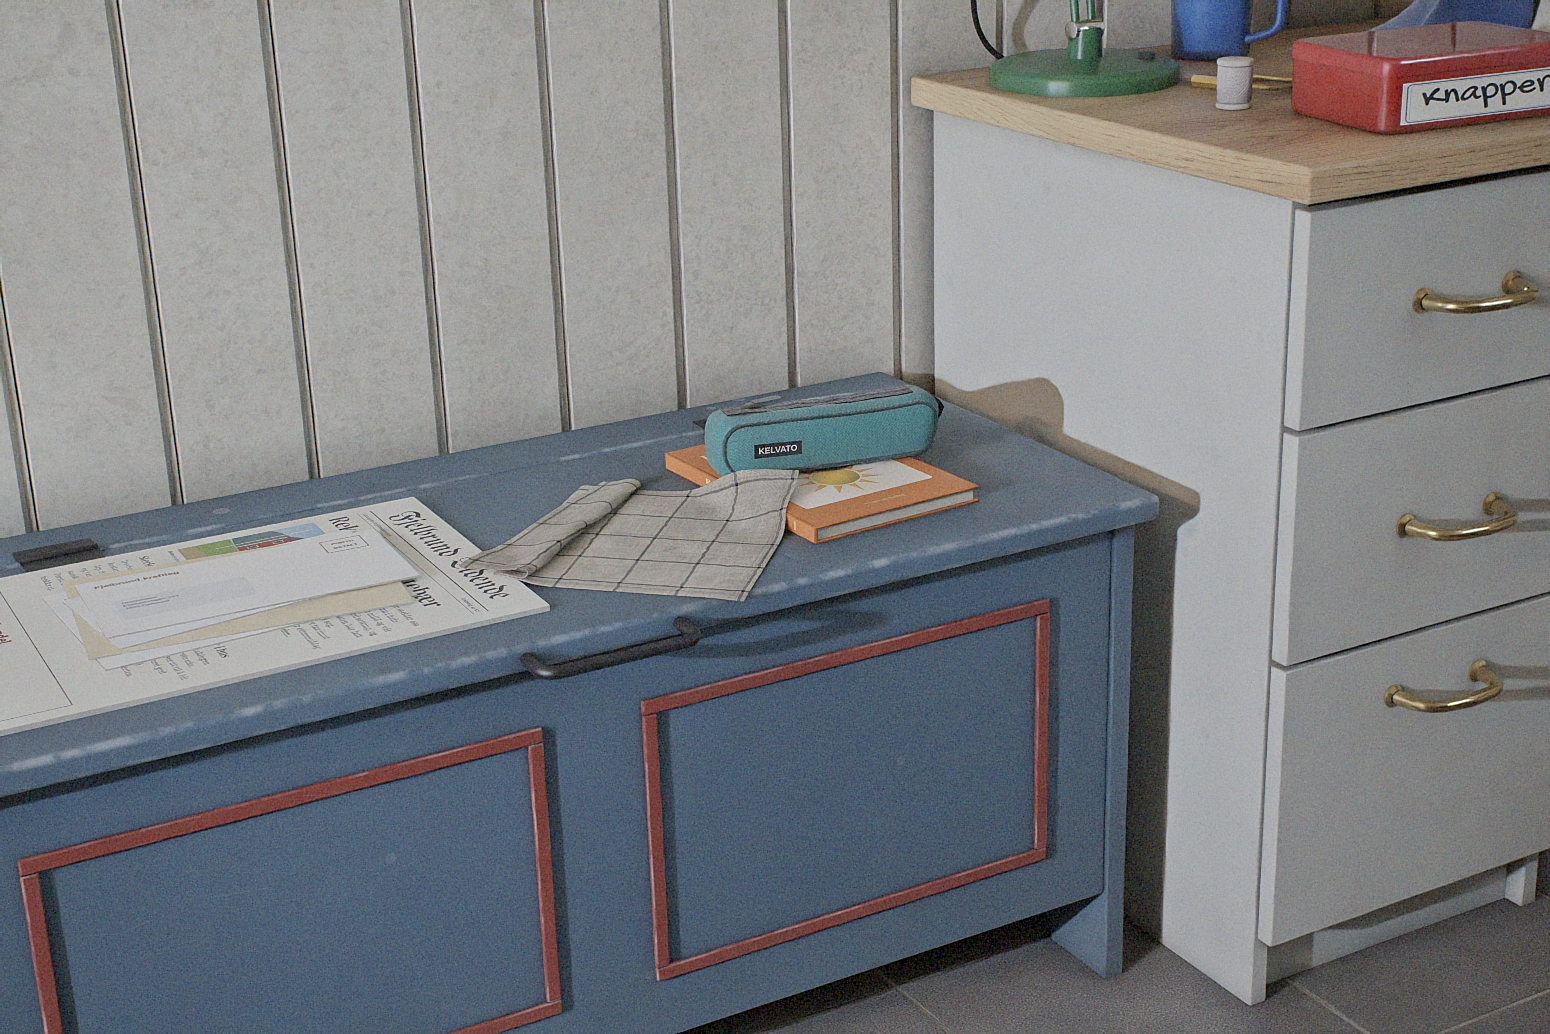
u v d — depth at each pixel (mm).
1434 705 1852
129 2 1731
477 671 1549
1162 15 2215
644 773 1681
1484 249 1779
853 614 1734
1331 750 1862
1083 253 1936
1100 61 1997
